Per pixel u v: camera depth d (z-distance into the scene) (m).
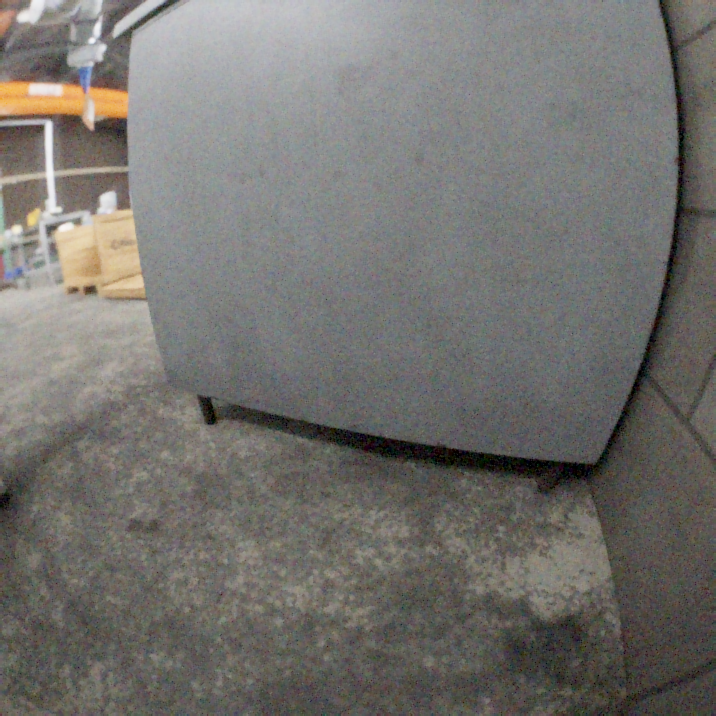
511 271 0.255
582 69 0.149
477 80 0.190
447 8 0.161
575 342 0.258
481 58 0.178
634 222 0.192
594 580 0.230
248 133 0.273
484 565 0.284
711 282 0.158
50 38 3.350
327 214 0.289
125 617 0.205
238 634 0.217
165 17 0.217
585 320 0.246
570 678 0.141
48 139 2.483
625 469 0.276
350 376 0.359
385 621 0.237
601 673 0.132
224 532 0.333
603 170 0.185
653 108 0.136
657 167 0.160
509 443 0.328
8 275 3.591
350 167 0.262
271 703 0.156
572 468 0.397
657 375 0.245
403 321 0.311
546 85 0.170
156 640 0.192
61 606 0.187
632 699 0.088
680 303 0.208
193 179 0.315
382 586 0.274
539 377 0.285
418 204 0.258
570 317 0.251
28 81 4.651
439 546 0.315
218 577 0.275
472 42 0.173
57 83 5.974
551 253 0.235
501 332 0.282
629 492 0.254
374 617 0.242
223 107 0.265
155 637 0.195
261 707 0.152
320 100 0.238
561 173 0.202
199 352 0.429
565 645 0.174
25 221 8.466
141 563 0.272
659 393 0.237
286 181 0.286
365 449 0.479
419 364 0.325
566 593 0.227
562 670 0.152
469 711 0.141
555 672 0.152
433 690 0.166
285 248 0.318
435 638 0.215
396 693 0.167
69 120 8.681
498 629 0.211
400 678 0.181
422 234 0.269
